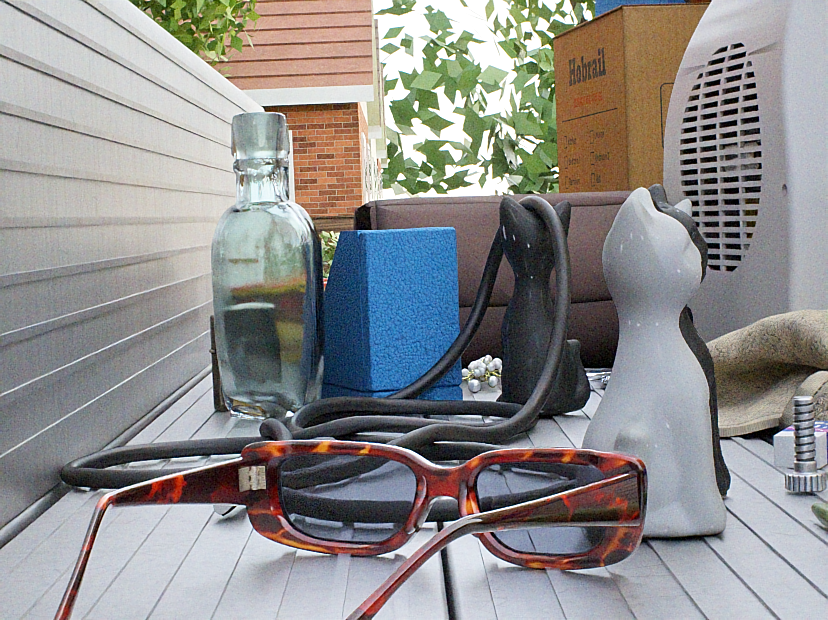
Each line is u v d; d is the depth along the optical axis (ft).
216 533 2.070
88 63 2.924
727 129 3.393
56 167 2.591
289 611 1.641
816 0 3.192
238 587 1.759
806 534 1.916
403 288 3.220
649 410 1.897
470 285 3.821
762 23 3.298
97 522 1.632
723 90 3.438
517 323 3.100
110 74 3.148
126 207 3.270
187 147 4.268
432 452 2.586
